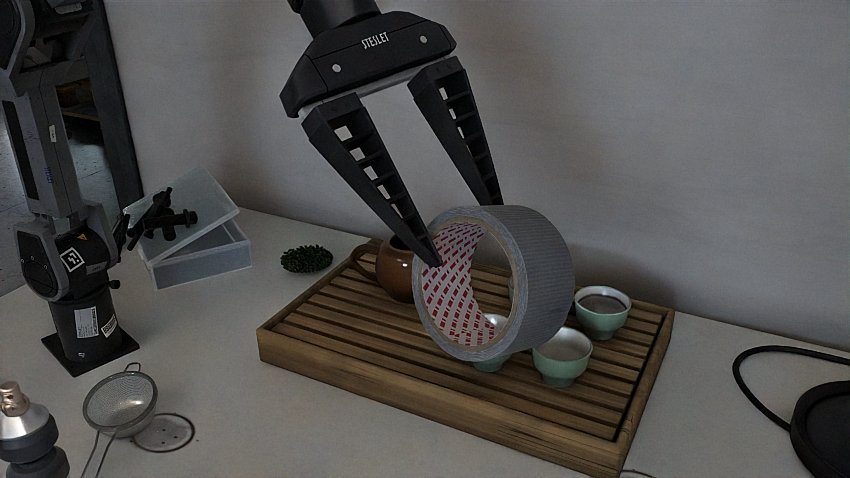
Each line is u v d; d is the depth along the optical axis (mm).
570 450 668
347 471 680
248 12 1069
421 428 731
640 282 950
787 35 751
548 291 462
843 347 859
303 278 1004
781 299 870
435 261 493
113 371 821
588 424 676
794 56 756
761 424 730
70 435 728
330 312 853
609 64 850
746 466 679
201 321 911
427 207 1063
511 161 965
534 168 954
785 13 743
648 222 910
